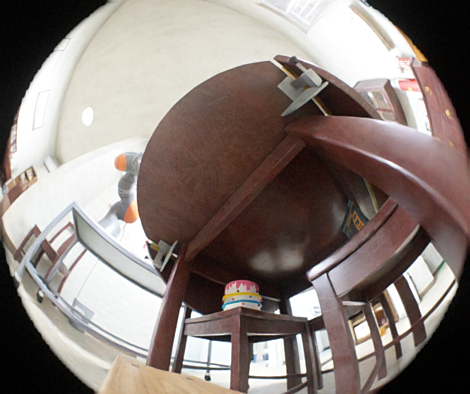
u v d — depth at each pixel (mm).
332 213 519
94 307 631
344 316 136
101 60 1013
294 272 733
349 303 216
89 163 950
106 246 615
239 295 436
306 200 490
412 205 61
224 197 490
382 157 82
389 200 155
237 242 599
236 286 469
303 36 941
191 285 605
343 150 148
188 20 963
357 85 1020
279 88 310
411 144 52
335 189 463
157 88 1691
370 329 198
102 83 1374
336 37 589
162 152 409
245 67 282
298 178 448
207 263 635
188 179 457
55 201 583
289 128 336
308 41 990
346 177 338
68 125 1630
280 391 253
